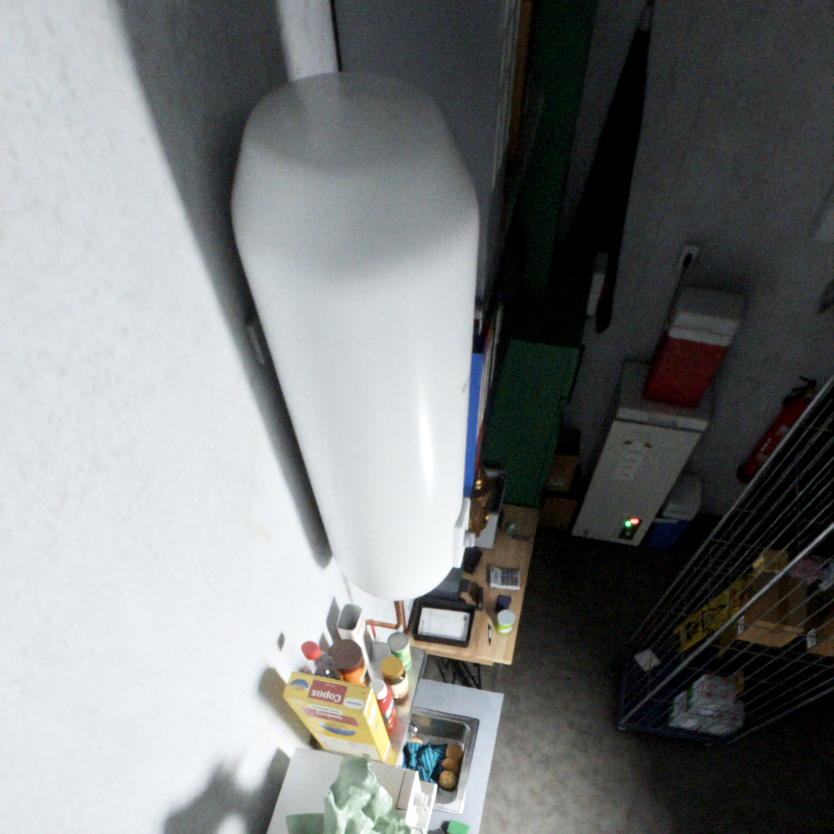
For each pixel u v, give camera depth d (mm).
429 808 1084
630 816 2447
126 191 353
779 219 1786
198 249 433
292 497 710
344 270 411
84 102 312
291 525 725
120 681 446
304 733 969
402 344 470
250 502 601
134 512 422
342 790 687
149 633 471
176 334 428
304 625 855
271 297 451
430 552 775
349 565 813
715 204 1783
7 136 275
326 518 739
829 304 1982
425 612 1915
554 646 2756
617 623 2805
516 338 1533
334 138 384
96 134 324
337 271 412
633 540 2885
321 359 482
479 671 2457
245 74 446
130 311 377
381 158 381
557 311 1575
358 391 506
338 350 469
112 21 319
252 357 545
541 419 1760
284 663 803
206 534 528
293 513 724
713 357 1966
